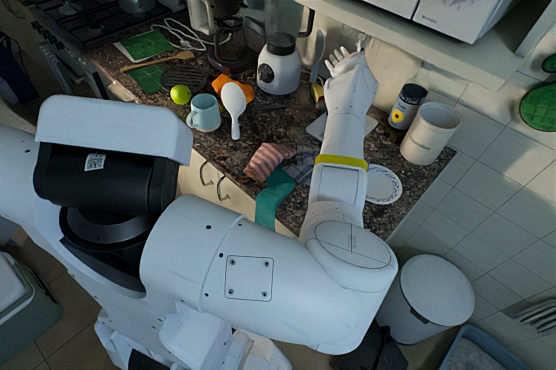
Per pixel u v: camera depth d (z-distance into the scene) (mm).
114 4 1610
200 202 311
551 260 1061
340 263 274
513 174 989
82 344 1477
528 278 1162
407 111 1007
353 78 681
